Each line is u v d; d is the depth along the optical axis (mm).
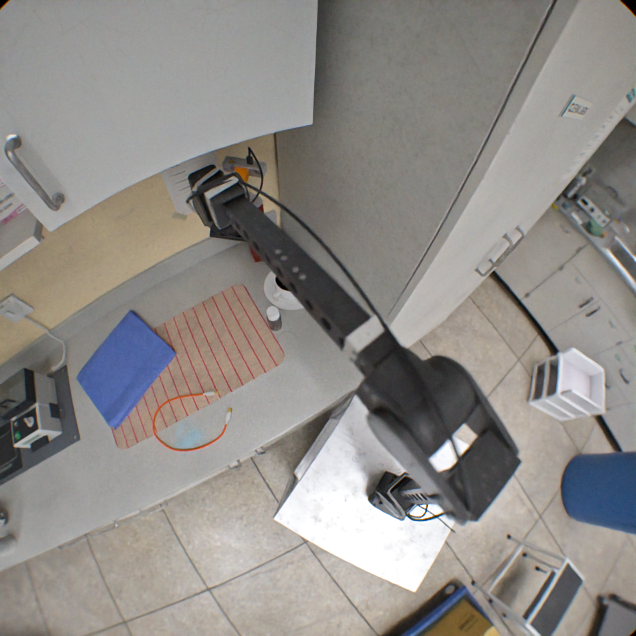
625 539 952
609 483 871
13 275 406
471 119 199
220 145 324
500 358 1652
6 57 95
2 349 498
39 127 157
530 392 1536
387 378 193
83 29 118
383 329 220
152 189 522
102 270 596
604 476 922
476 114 191
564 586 622
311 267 261
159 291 744
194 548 1059
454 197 278
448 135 234
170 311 715
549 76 126
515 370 1612
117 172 261
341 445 637
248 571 1028
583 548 981
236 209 314
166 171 506
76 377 580
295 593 982
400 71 225
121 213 515
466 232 352
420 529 534
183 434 567
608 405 1275
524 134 191
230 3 165
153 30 153
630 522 686
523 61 124
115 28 133
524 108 152
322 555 1094
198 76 222
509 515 1158
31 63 112
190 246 739
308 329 709
